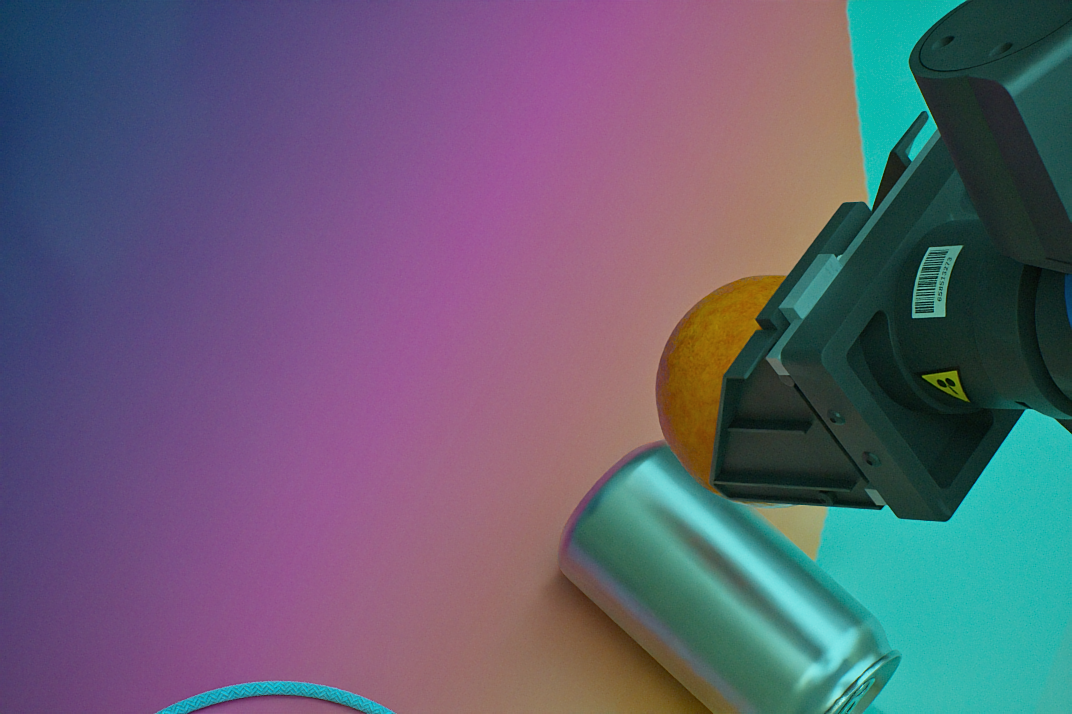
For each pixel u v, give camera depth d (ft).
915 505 2.980
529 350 3.951
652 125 4.090
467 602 3.807
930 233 2.954
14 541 3.832
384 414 3.911
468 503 3.862
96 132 4.074
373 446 3.892
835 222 3.018
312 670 3.768
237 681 3.760
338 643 3.783
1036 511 3.868
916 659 3.784
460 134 4.081
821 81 4.121
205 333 3.955
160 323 3.960
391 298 3.979
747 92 4.113
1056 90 2.582
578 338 3.959
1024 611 3.812
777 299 2.973
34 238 4.008
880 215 3.010
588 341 3.957
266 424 3.903
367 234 4.017
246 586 3.812
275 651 3.777
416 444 3.894
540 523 3.852
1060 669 3.781
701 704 3.756
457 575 3.822
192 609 3.798
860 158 4.074
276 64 4.121
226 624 3.791
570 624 3.797
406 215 4.029
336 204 4.035
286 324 3.961
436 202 4.038
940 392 2.942
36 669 3.763
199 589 3.809
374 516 3.853
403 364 3.940
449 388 3.927
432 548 3.836
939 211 2.972
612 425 3.909
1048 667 3.782
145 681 3.759
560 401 3.922
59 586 3.809
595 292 3.986
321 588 3.812
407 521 3.851
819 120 4.097
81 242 4.006
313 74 4.115
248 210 4.029
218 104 4.094
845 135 4.088
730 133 4.087
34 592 3.805
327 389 3.924
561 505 3.862
